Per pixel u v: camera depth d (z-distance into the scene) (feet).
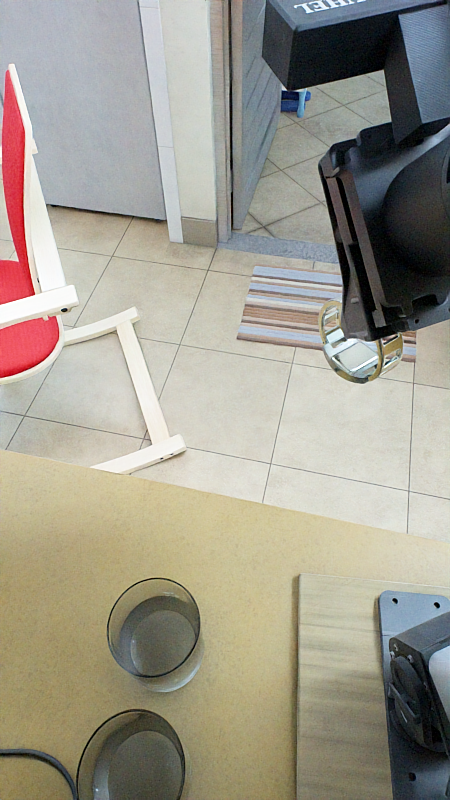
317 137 8.730
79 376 5.949
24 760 1.600
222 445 5.388
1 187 8.090
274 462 5.262
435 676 1.193
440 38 0.776
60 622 1.818
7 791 1.560
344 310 1.152
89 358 6.100
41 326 4.419
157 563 1.926
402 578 1.878
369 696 1.634
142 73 5.894
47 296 3.428
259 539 1.970
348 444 5.364
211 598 1.851
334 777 1.523
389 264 0.861
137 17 5.480
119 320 6.231
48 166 7.124
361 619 1.760
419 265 0.844
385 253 0.859
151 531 1.997
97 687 1.703
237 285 6.755
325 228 7.376
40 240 3.751
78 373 5.975
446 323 6.292
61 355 6.135
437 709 1.216
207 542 1.967
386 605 1.753
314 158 8.381
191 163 6.326
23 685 1.712
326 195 0.951
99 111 6.352
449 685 1.156
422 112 0.785
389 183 0.855
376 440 5.385
